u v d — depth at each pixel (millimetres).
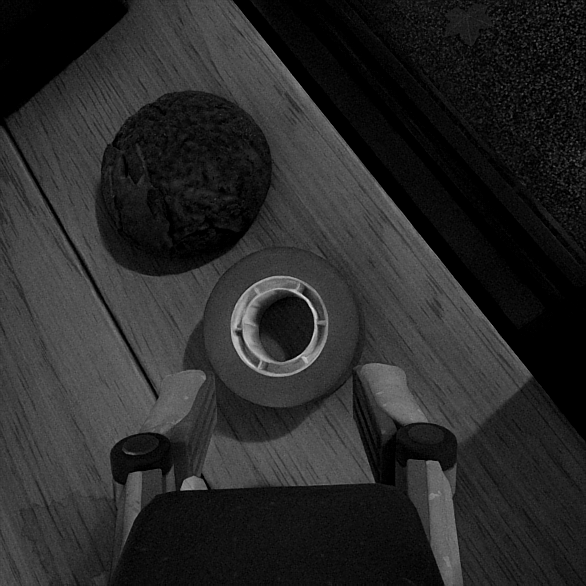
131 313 232
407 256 208
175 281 230
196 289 227
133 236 223
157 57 252
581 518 179
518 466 186
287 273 198
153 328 228
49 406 234
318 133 226
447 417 194
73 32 252
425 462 102
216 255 227
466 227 984
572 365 298
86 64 261
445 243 996
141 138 221
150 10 257
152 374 225
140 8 259
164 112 224
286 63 1278
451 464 106
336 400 205
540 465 185
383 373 139
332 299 192
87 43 263
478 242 974
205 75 244
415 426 112
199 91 232
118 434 224
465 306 200
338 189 219
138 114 228
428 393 197
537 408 188
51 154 256
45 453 230
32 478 230
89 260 241
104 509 220
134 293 233
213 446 213
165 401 130
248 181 213
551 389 400
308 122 227
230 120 218
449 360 198
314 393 188
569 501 181
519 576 180
